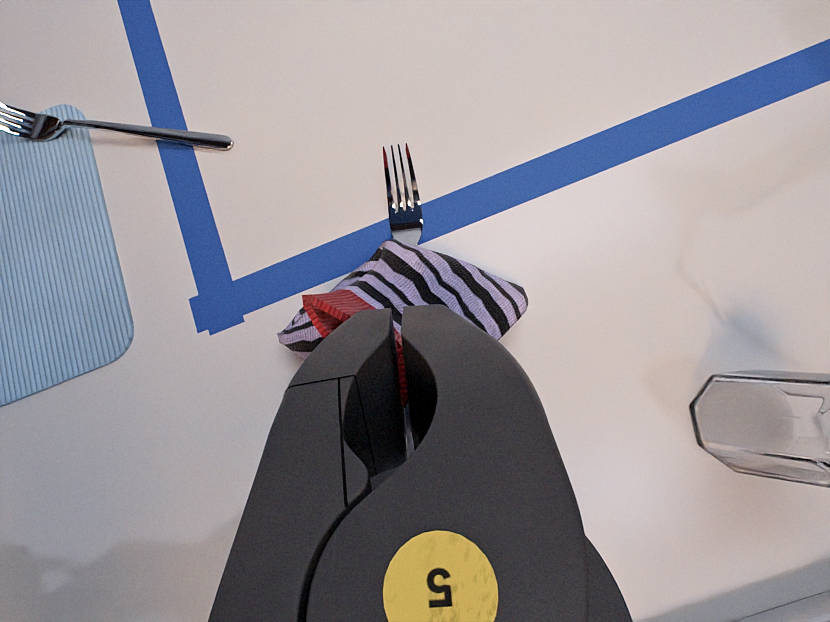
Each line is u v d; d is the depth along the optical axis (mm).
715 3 252
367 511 75
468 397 96
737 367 218
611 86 251
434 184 255
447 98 263
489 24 268
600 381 225
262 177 270
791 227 226
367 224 256
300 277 255
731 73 244
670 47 251
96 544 244
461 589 63
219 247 265
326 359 115
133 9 305
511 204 247
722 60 246
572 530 69
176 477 245
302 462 84
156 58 295
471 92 262
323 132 270
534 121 254
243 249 263
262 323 254
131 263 271
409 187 257
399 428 150
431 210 252
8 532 252
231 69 286
